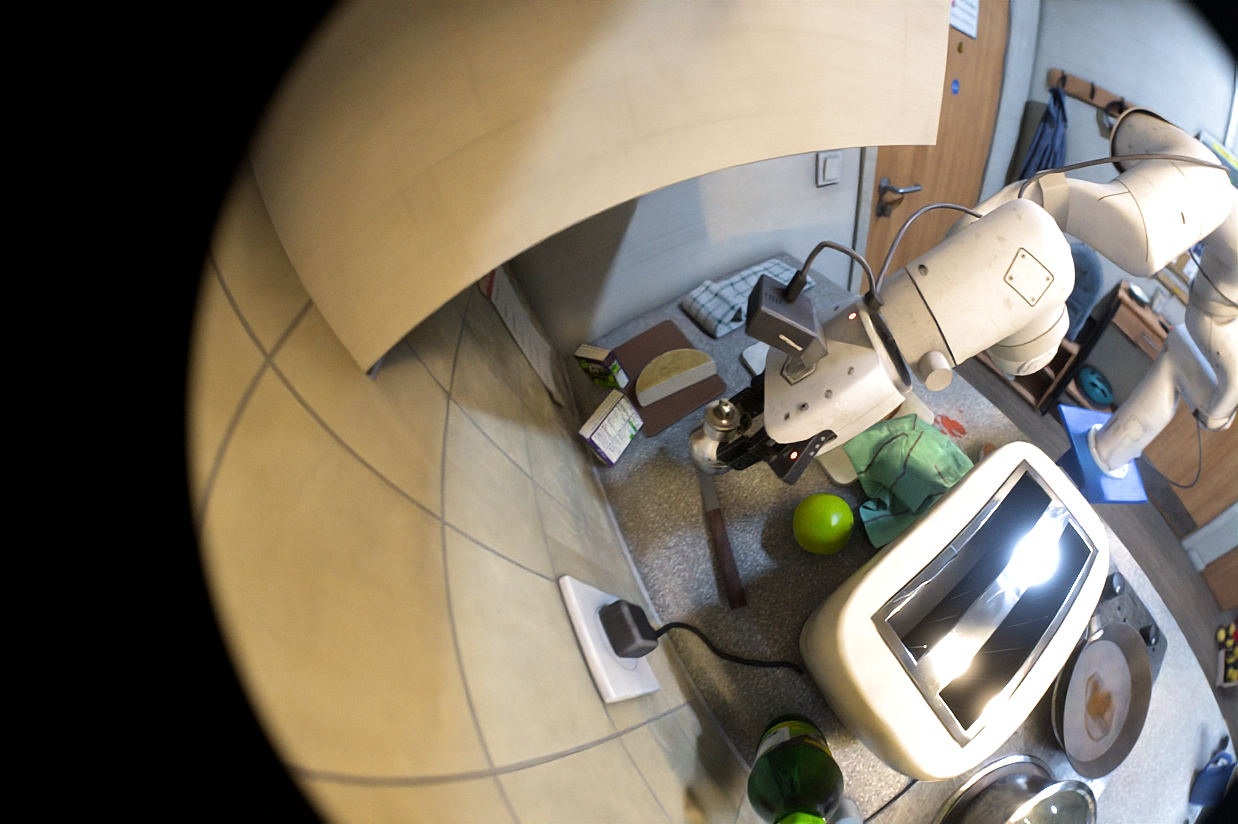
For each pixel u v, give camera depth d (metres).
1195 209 0.074
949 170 0.949
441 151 0.056
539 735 0.079
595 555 0.278
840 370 0.211
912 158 0.819
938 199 1.027
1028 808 0.110
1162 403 0.292
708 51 0.087
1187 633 0.577
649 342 0.614
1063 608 0.149
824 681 0.193
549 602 0.156
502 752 0.057
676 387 0.527
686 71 0.090
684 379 0.525
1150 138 0.092
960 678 0.186
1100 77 0.484
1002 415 0.472
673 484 0.442
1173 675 0.152
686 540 0.395
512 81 0.057
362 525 0.052
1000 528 0.257
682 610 0.345
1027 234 0.136
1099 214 0.148
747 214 0.673
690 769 0.159
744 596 0.341
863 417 0.217
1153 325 0.750
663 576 0.369
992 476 0.215
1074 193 0.155
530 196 0.089
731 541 0.393
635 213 0.531
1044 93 0.784
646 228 0.564
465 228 0.079
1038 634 0.149
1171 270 0.666
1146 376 0.329
